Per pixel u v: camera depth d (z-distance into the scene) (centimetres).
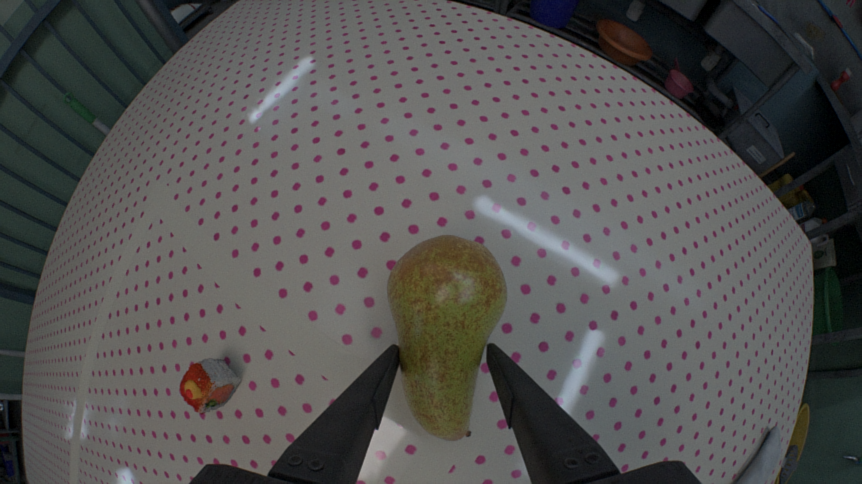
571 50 30.1
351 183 23.5
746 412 15.3
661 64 120.7
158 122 27.9
